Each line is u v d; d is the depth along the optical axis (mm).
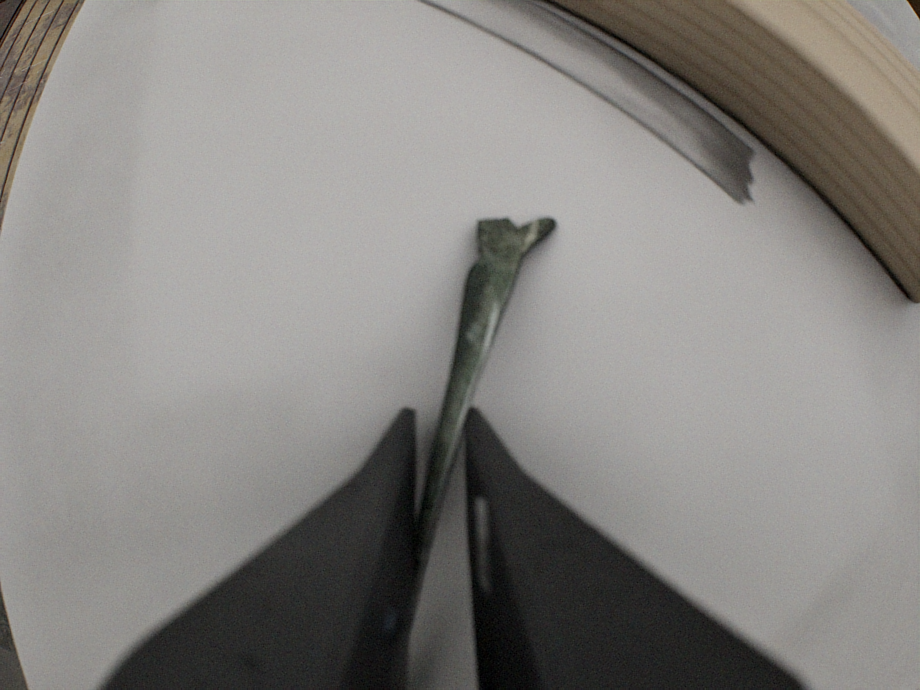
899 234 88
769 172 108
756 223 105
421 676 87
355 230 104
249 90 111
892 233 91
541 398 97
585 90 111
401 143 107
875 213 91
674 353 99
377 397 97
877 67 74
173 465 94
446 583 91
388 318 100
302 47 113
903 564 87
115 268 102
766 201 106
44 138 111
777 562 90
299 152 107
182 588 89
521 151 107
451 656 88
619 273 102
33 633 84
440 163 106
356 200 105
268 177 106
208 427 96
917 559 87
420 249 103
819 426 96
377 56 112
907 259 91
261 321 100
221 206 105
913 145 69
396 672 53
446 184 105
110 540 91
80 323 100
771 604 88
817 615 86
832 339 100
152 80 113
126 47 117
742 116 106
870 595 86
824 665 83
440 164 106
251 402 97
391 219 104
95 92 113
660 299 101
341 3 117
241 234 104
